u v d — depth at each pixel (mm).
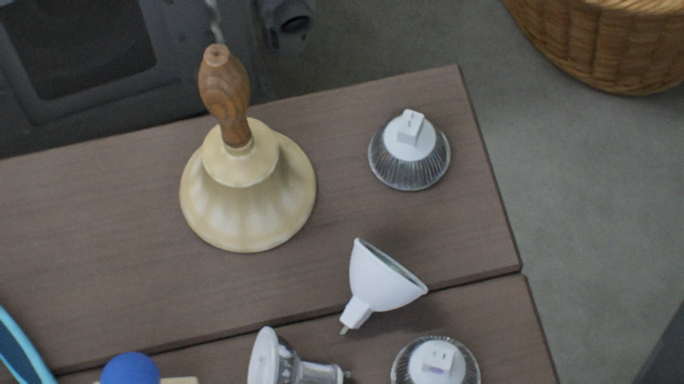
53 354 716
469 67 1658
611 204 1566
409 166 740
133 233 747
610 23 1450
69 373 716
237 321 722
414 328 717
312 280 731
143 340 718
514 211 1565
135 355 644
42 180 764
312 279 732
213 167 704
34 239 747
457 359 680
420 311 721
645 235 1547
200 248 742
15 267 740
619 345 1486
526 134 1612
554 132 1612
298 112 780
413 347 691
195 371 709
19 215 754
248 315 723
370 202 752
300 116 779
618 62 1541
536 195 1574
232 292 729
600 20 1465
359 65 1663
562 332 1495
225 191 710
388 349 712
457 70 790
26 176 766
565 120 1619
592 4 1402
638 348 1484
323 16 1698
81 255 742
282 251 740
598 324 1498
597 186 1577
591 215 1560
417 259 735
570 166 1591
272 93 1638
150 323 722
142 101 1532
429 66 1660
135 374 635
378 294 692
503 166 1593
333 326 719
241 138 681
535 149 1602
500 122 1621
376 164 753
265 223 731
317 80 1655
